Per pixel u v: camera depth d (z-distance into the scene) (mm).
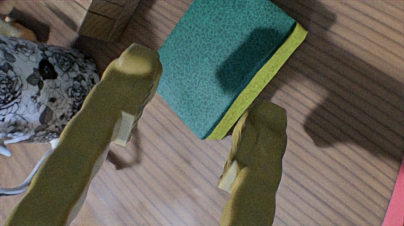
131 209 251
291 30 174
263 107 150
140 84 145
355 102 177
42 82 228
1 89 202
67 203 98
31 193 96
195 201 224
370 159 171
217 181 216
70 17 235
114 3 239
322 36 187
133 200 250
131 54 147
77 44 290
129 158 253
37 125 234
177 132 233
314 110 188
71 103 249
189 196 226
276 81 200
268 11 179
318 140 186
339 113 181
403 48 164
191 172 226
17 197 331
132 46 152
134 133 252
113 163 262
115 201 259
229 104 189
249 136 145
